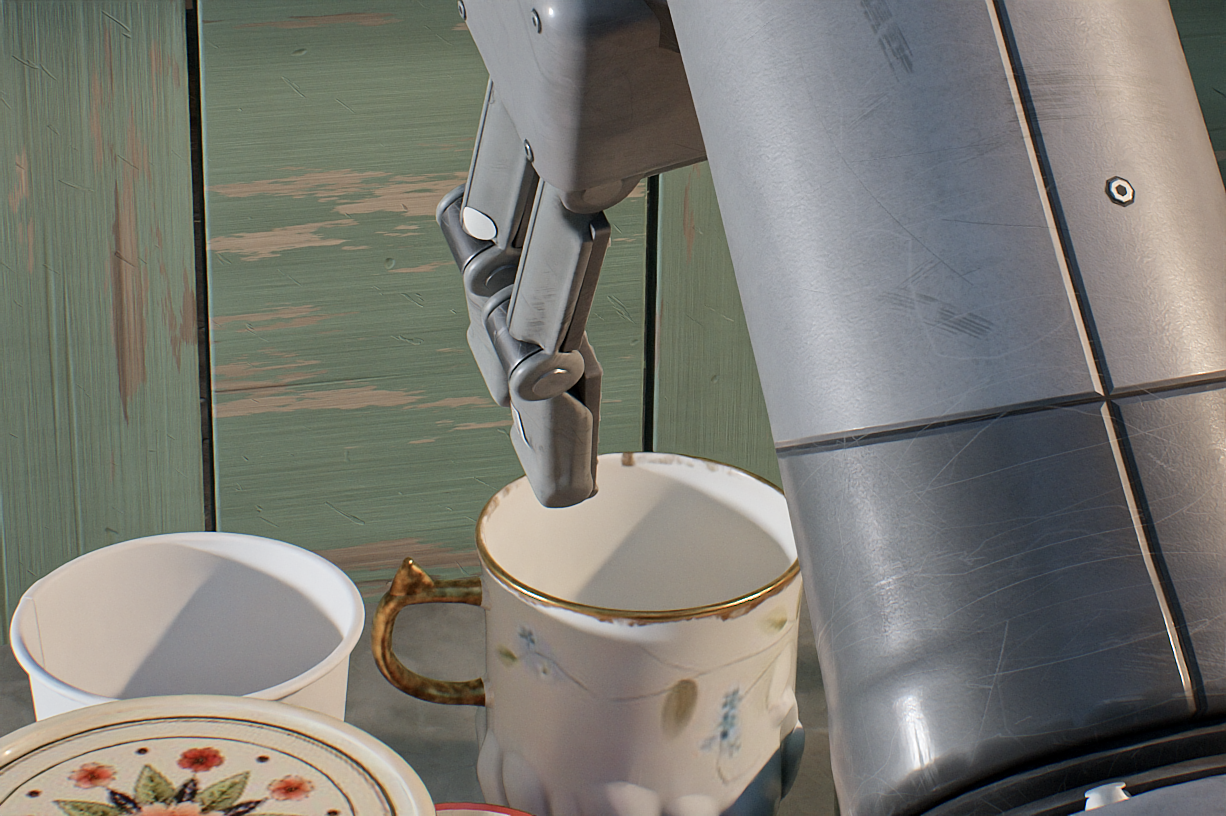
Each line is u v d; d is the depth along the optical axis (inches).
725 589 33.22
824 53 16.98
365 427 36.56
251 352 35.83
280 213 35.30
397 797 24.75
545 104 22.29
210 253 35.26
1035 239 16.33
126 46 34.12
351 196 35.45
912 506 16.04
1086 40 16.94
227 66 34.50
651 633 30.30
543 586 33.02
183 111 34.56
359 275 35.84
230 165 34.94
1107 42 17.01
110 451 35.82
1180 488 15.83
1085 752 15.38
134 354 35.46
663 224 36.62
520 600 30.67
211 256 35.28
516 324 24.81
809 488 16.69
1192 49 37.62
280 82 34.73
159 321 35.40
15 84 33.95
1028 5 16.91
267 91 34.73
